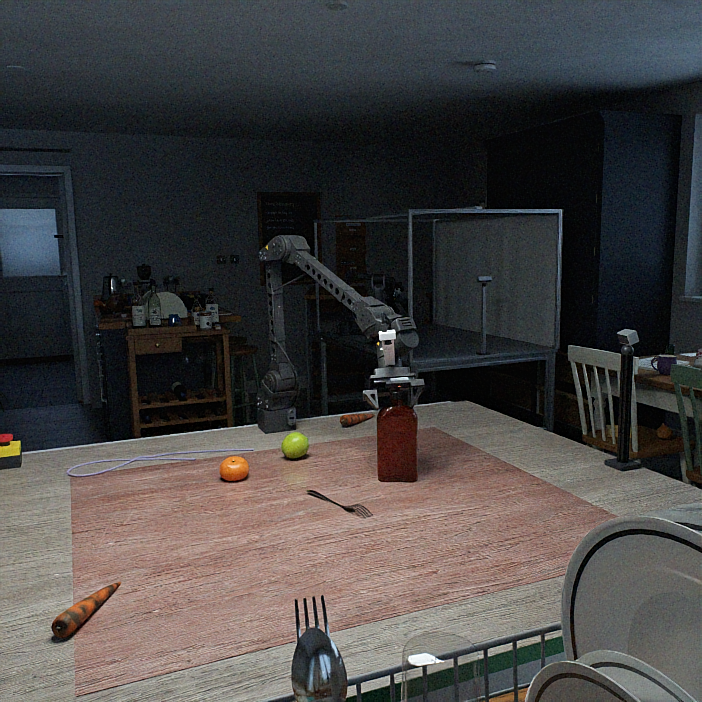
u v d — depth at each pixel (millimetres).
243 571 1175
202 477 1653
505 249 4653
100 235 5828
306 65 3662
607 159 4180
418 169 6816
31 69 3661
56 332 8903
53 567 1206
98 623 1023
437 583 1121
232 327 6352
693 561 449
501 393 5446
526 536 1292
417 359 3931
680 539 453
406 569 1171
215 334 4272
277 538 1303
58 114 4904
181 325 4472
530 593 1087
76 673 905
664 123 4300
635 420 3004
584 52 3516
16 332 8732
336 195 6542
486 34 3173
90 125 5365
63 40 3157
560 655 989
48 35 3080
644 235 4367
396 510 1428
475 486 1558
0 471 1731
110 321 4396
